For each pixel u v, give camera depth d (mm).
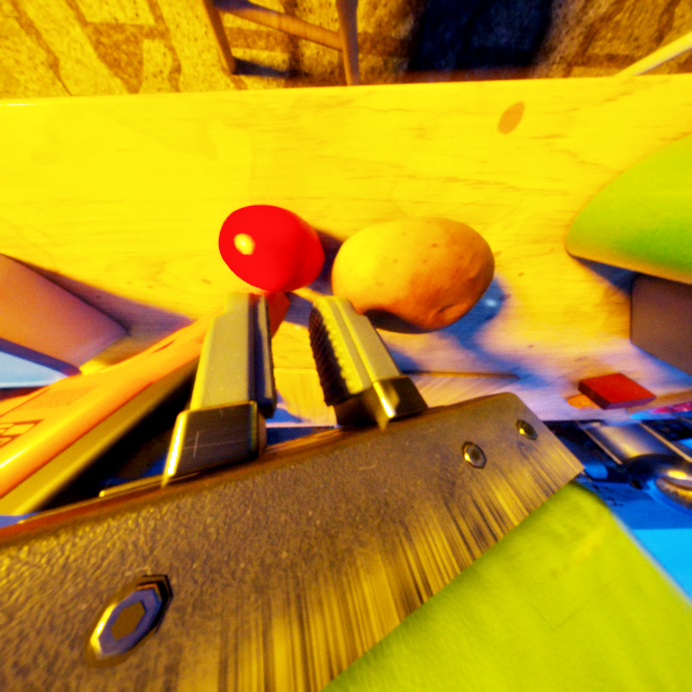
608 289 158
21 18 383
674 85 74
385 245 75
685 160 77
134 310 168
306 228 91
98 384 71
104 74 437
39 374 142
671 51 356
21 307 125
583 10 386
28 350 123
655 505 5288
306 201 103
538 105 77
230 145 85
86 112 76
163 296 156
